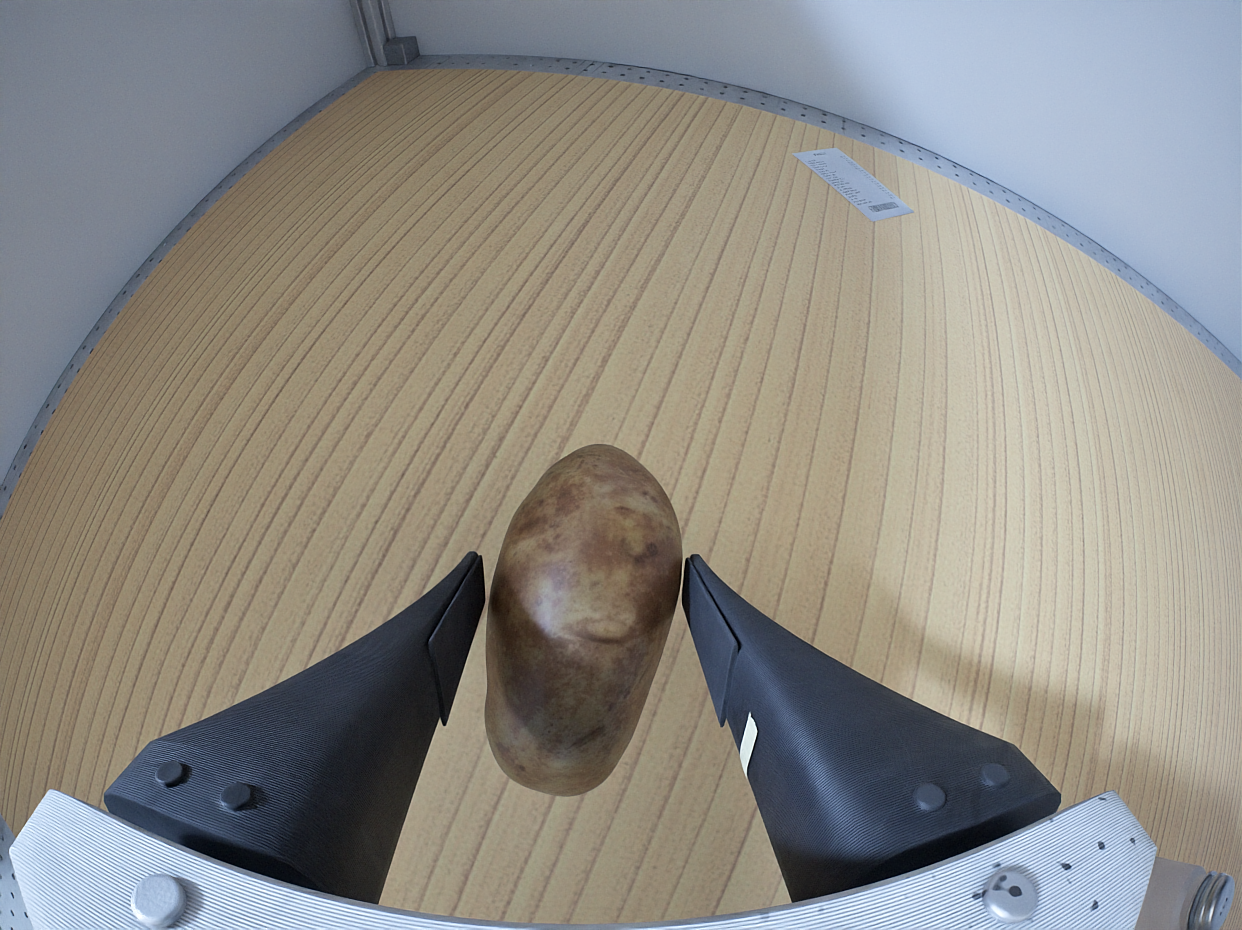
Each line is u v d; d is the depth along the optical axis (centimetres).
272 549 25.4
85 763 18.1
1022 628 24.1
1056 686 22.4
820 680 7.5
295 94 46.5
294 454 28.0
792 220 37.8
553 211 37.3
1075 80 28.9
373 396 29.7
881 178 42.3
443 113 45.7
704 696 23.1
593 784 12.2
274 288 34.2
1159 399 32.7
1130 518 27.2
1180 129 24.0
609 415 29.4
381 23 48.8
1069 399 31.6
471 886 18.7
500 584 13.2
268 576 24.7
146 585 23.8
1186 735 19.5
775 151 42.8
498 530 26.4
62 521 25.1
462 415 29.2
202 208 40.9
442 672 9.1
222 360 31.2
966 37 32.3
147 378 30.7
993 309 35.1
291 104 46.9
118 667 21.4
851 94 45.2
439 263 34.7
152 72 26.5
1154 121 25.8
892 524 26.9
